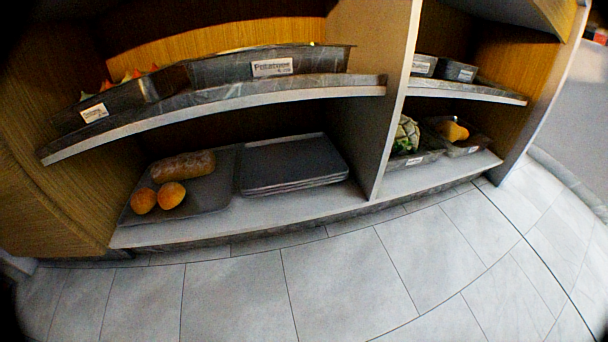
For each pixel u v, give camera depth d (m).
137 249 0.423
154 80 0.234
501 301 0.315
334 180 0.492
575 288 0.239
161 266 0.429
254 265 0.462
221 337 0.312
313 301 0.392
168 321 0.316
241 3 0.387
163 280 0.397
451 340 0.280
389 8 0.223
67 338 0.174
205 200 0.459
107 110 0.214
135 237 0.354
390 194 0.476
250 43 0.473
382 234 0.532
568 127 0.568
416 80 0.300
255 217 0.424
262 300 0.391
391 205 0.600
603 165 0.368
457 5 0.428
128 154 0.471
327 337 0.326
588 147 0.455
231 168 0.563
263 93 0.257
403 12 0.201
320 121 0.723
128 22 0.301
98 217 0.311
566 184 0.625
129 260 0.422
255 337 0.322
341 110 0.524
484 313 0.307
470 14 0.476
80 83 0.256
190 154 0.535
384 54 0.276
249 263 0.466
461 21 0.525
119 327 0.266
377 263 0.462
